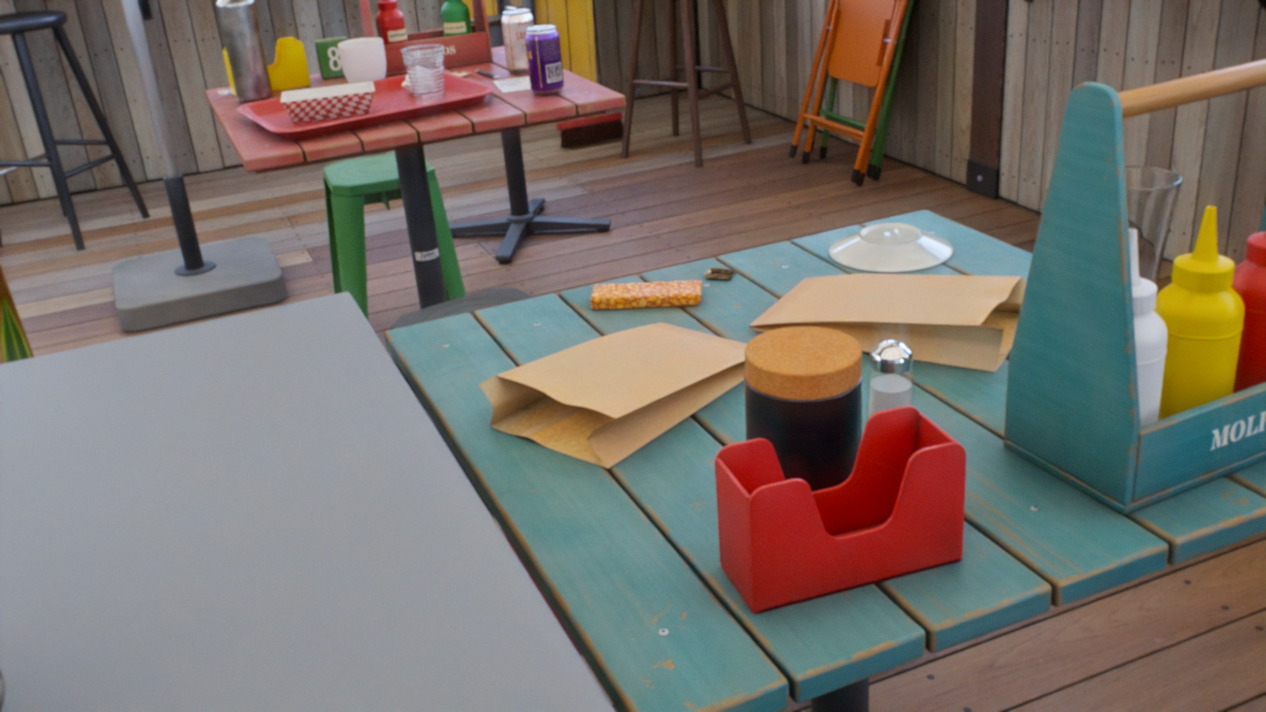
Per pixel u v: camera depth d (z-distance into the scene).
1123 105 0.804
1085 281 0.845
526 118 2.204
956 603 0.792
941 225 1.465
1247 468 0.915
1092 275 0.837
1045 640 1.887
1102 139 0.799
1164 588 1.984
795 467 0.869
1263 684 1.764
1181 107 3.110
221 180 4.819
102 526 0.840
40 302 3.666
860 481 0.856
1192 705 1.735
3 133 4.606
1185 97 0.827
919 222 1.481
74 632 0.729
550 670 0.661
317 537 0.805
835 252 1.392
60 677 0.690
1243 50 2.902
